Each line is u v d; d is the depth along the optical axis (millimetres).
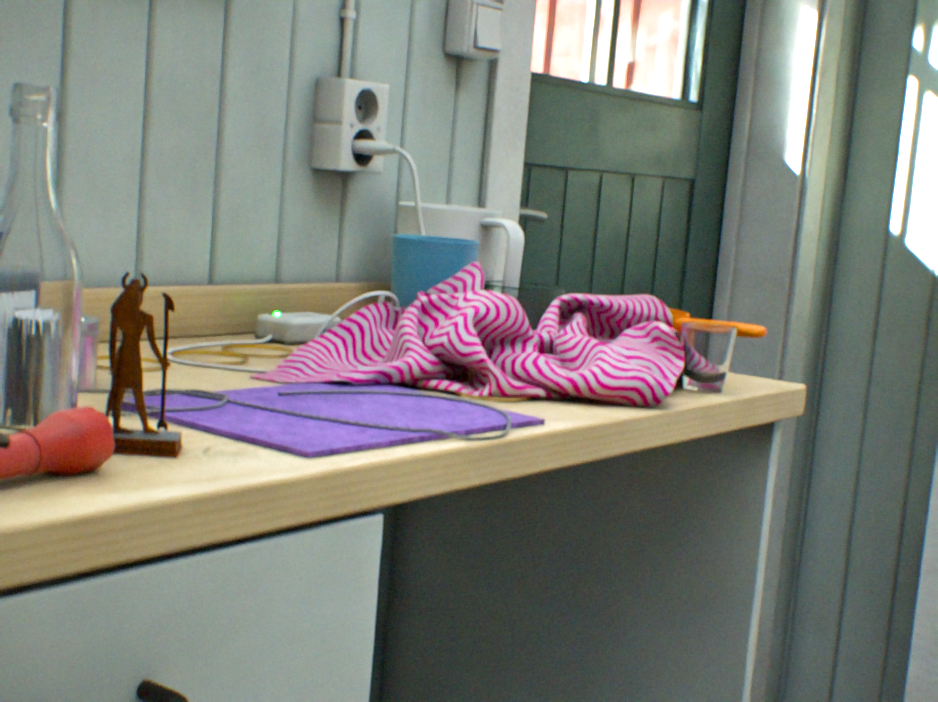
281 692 850
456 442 970
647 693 1531
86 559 713
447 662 1690
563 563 1585
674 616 1507
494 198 1776
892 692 2680
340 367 1223
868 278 2661
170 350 1276
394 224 1652
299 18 1474
